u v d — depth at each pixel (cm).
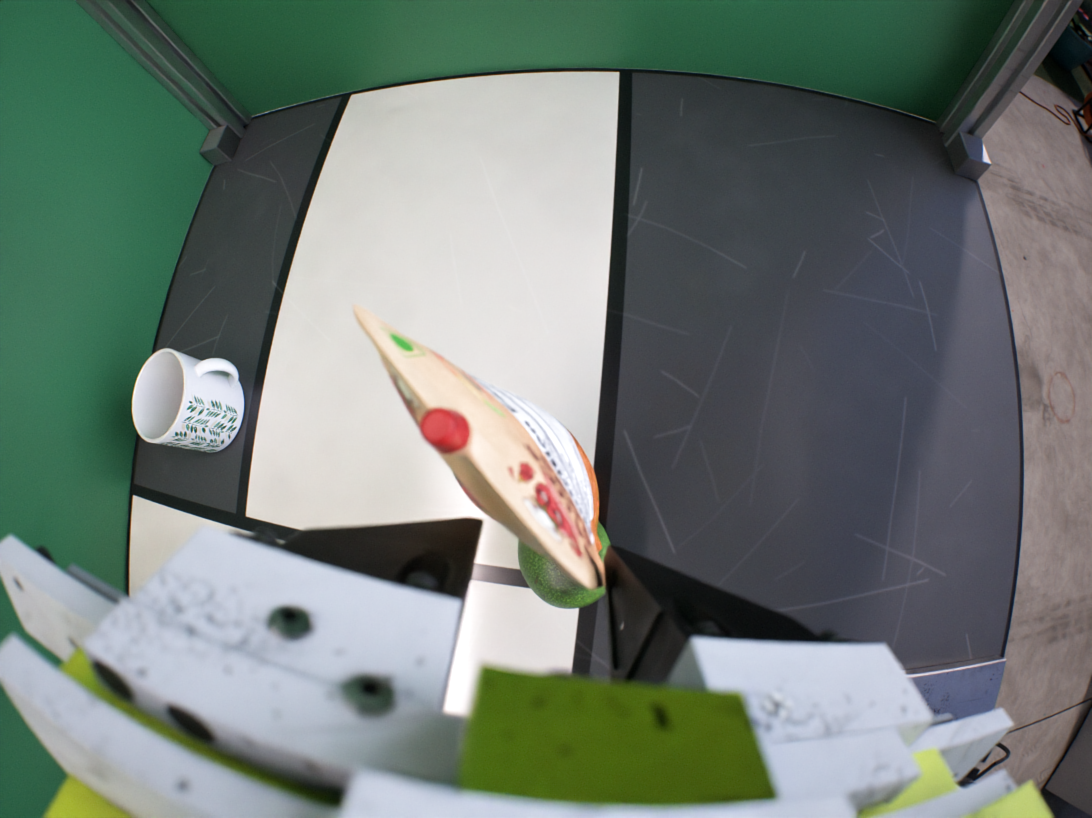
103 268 38.0
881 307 37.0
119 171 36.8
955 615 31.1
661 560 36.2
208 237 49.1
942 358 35.3
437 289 42.8
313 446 41.8
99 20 24.6
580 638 35.9
